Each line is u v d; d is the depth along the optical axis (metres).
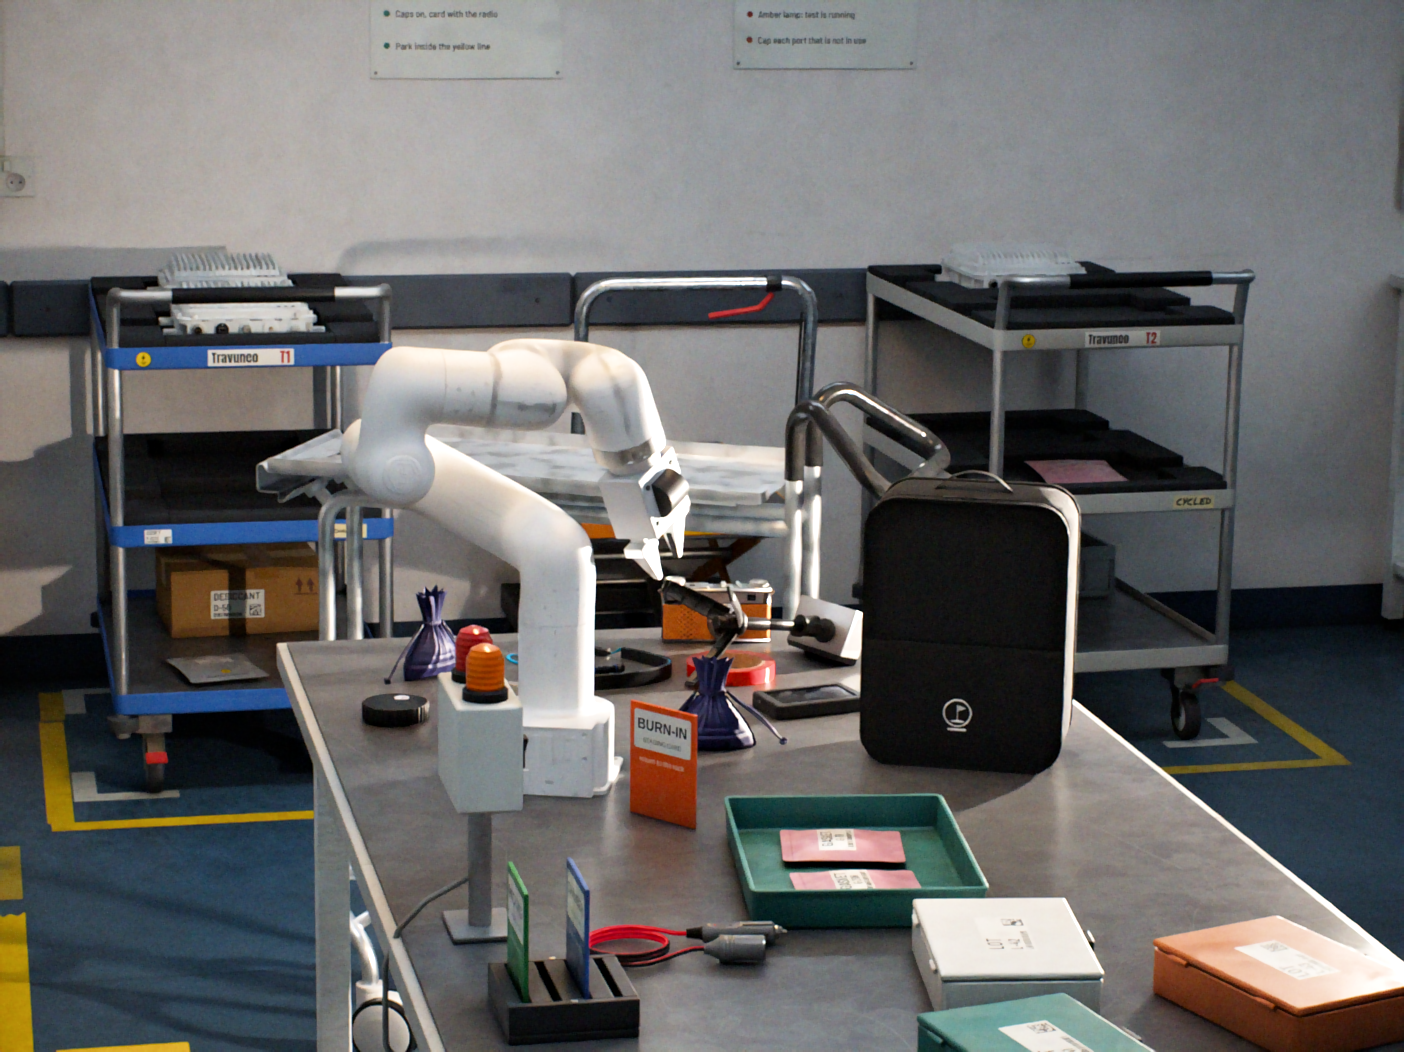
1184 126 7.465
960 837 3.181
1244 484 7.684
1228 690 7.203
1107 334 6.537
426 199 7.113
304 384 7.138
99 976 5.319
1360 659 7.494
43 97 6.887
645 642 4.084
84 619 7.139
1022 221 7.426
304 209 7.059
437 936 2.995
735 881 3.165
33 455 7.040
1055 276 6.397
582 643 3.451
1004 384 6.508
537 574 3.424
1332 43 7.503
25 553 7.080
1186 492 6.654
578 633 3.445
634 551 3.479
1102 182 7.449
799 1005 2.834
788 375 7.379
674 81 7.180
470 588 7.318
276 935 5.530
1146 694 7.163
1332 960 2.818
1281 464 7.694
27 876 5.815
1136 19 7.386
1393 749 6.759
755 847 3.258
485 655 2.915
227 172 7.005
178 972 5.344
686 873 3.187
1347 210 7.597
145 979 5.309
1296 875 5.931
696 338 7.313
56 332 6.974
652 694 3.841
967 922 2.903
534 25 7.081
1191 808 3.424
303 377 7.135
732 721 3.607
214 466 6.813
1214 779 6.526
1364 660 7.485
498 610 7.343
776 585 7.478
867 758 3.590
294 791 6.351
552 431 7.284
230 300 6.036
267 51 6.971
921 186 7.356
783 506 4.837
